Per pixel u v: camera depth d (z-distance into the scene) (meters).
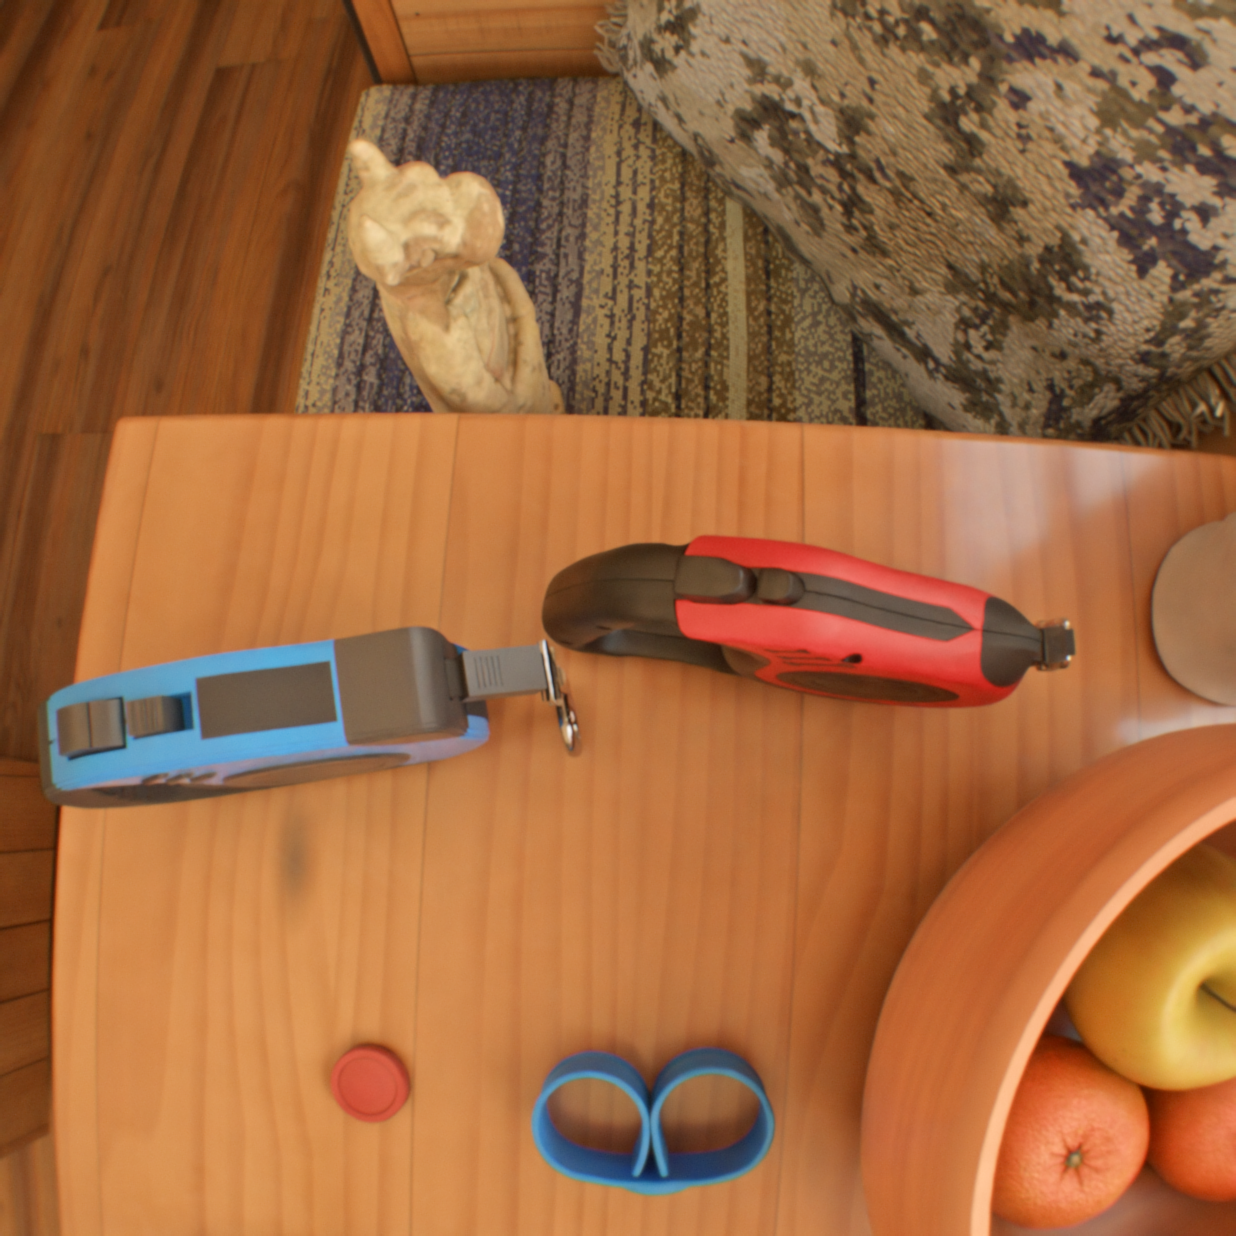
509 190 0.623
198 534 0.332
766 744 0.307
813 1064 0.284
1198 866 0.226
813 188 0.475
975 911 0.201
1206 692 0.291
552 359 0.589
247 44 1.297
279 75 1.275
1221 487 0.319
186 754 0.209
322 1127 0.285
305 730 0.217
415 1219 0.277
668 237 0.605
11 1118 0.833
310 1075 0.289
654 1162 0.270
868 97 0.396
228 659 0.216
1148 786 0.191
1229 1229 0.226
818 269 0.545
